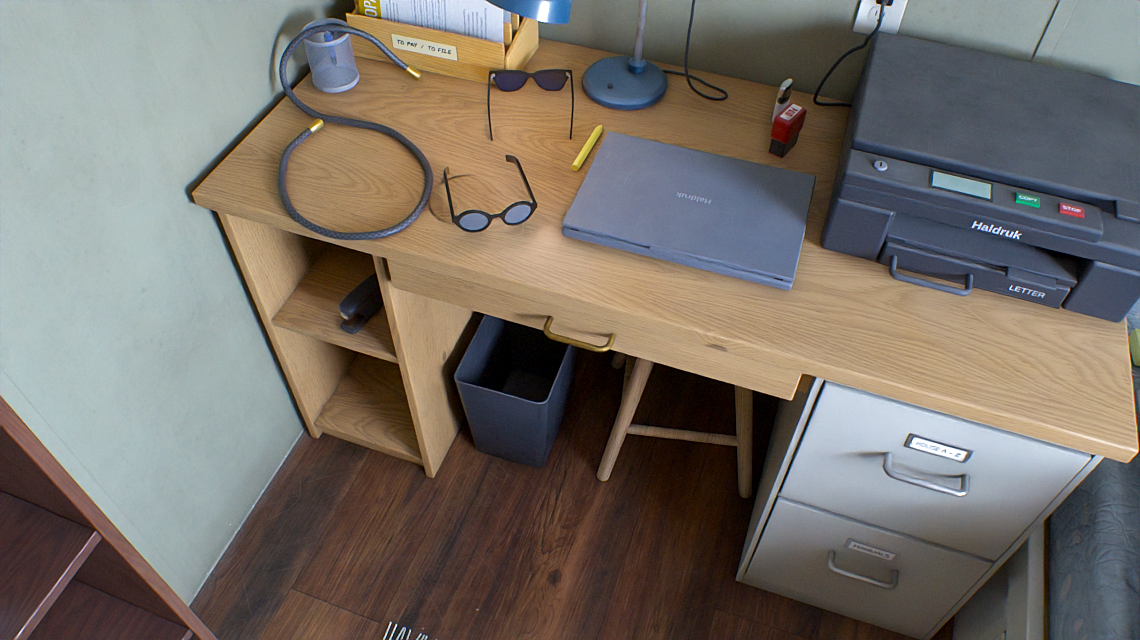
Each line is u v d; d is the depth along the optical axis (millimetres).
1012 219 1057
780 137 1314
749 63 1475
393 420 1829
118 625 1189
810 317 1127
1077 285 1096
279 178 1288
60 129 1044
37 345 1100
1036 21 1251
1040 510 1171
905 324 1121
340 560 1680
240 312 1530
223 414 1562
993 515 1216
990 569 1328
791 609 1621
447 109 1425
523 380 1971
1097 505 1204
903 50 1263
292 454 1839
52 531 946
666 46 1508
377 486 1790
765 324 1119
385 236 1217
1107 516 1180
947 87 1201
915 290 1161
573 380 1888
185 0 1189
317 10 1504
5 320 1040
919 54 1257
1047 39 1261
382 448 1794
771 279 1150
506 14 1429
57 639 1173
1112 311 1103
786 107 1316
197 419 1488
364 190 1288
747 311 1133
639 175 1271
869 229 1148
